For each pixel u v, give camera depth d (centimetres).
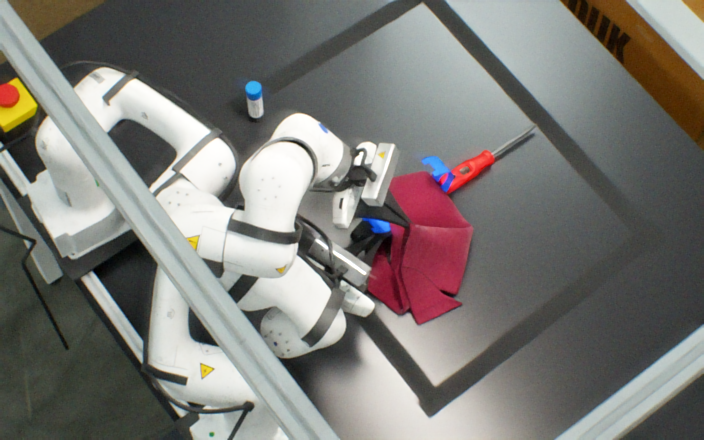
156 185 193.6
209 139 195.5
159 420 291.3
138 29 240.7
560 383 213.7
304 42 239.8
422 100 235.1
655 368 117.0
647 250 223.5
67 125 126.6
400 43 239.9
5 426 290.4
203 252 175.2
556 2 243.9
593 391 213.2
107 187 124.0
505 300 219.5
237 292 189.3
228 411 180.3
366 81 236.6
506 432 210.3
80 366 296.3
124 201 123.4
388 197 208.2
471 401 212.4
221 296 119.5
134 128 232.3
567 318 218.3
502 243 223.8
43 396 293.3
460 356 215.5
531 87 236.3
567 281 221.0
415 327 217.5
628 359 215.4
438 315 218.4
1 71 236.9
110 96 199.2
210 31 240.7
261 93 226.5
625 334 217.2
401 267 214.2
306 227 224.7
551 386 213.5
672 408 212.1
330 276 194.3
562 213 226.2
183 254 121.3
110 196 125.7
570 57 239.0
